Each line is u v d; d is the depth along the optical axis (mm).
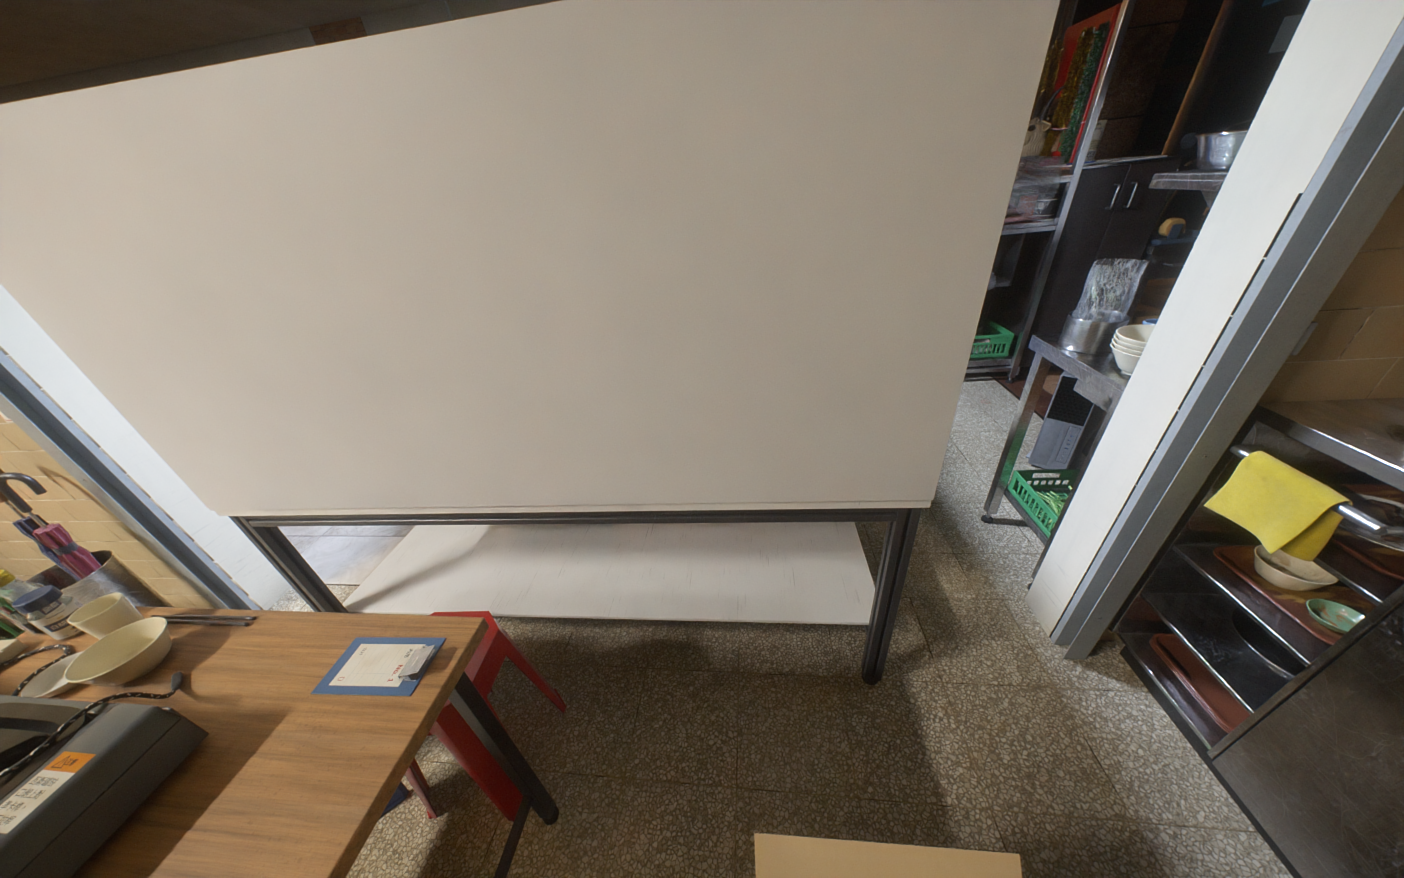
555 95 584
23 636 821
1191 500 965
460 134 620
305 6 3751
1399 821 701
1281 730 858
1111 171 2217
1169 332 943
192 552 1571
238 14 3752
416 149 635
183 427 981
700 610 1306
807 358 750
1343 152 662
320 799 537
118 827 522
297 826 515
